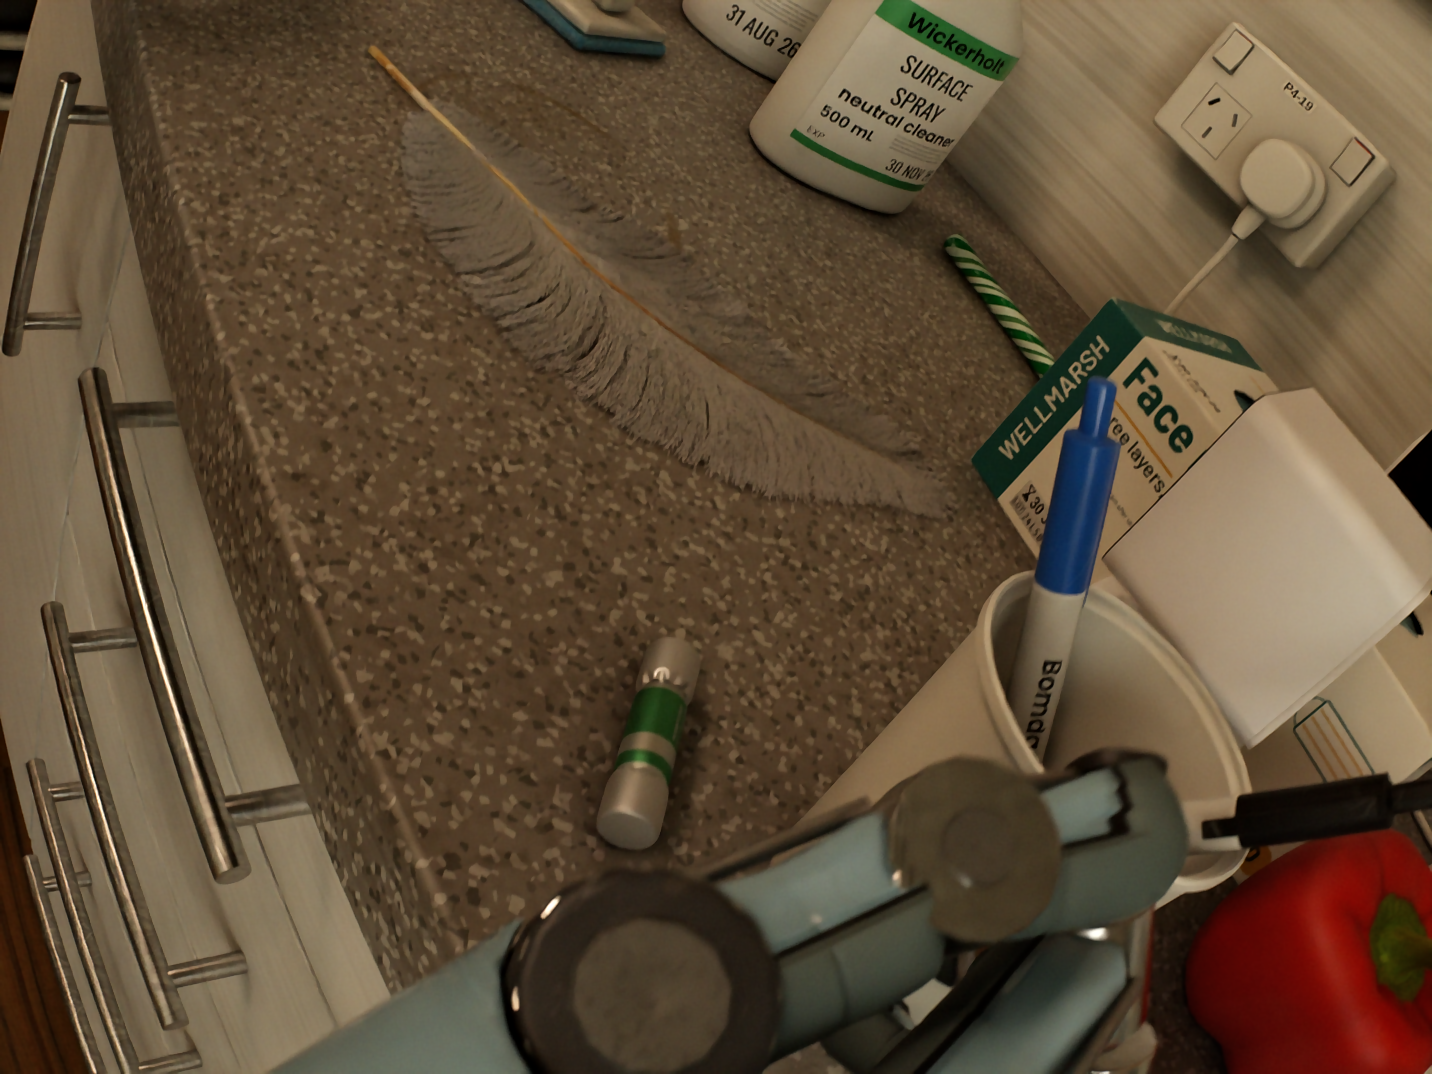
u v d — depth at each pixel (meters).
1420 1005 0.255
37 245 0.494
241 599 0.270
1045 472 0.414
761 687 0.298
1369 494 0.242
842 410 0.408
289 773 0.357
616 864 0.239
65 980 0.582
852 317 0.471
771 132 0.531
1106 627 0.242
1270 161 0.501
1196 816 0.201
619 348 0.360
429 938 0.213
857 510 0.376
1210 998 0.277
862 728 0.308
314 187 0.340
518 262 0.364
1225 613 0.251
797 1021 0.098
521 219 0.380
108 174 0.509
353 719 0.229
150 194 0.323
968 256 0.569
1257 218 0.520
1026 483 0.420
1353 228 0.527
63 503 0.595
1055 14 0.640
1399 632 0.341
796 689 0.305
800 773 0.285
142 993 0.575
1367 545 0.227
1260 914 0.269
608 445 0.331
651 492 0.327
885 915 0.101
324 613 0.241
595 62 0.520
